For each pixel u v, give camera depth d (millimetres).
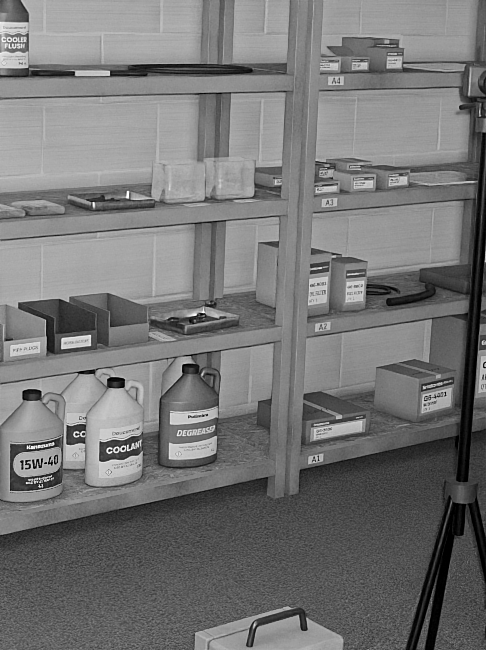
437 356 5575
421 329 5743
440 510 4780
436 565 3350
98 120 4691
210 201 4522
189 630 3854
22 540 4394
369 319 4926
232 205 4491
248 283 5183
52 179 4632
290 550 4404
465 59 5605
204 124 4893
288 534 4526
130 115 4758
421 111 5521
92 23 4611
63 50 4567
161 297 4972
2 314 4382
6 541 4382
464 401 3312
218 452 4859
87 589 4076
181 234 4969
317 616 3968
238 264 5139
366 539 4513
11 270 4606
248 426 5142
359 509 4758
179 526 4553
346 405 5140
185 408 4651
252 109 5048
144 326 4426
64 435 4611
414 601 4088
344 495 4878
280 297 4695
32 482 4339
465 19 5566
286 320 4705
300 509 4737
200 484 4626
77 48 4595
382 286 5297
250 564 4290
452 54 5560
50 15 4518
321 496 4860
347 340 5519
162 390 4928
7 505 4319
